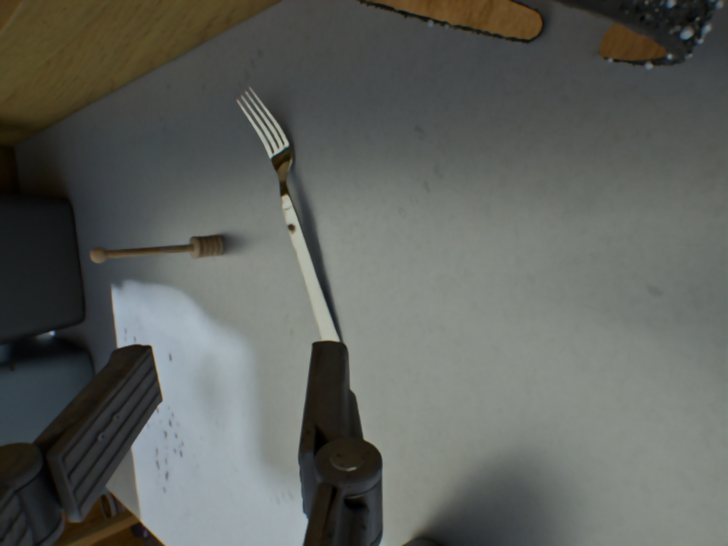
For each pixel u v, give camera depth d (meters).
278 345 0.407
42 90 0.545
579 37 0.217
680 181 0.198
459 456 0.294
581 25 0.215
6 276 0.660
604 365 0.228
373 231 0.317
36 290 0.689
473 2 0.219
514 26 0.223
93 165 0.644
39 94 0.561
